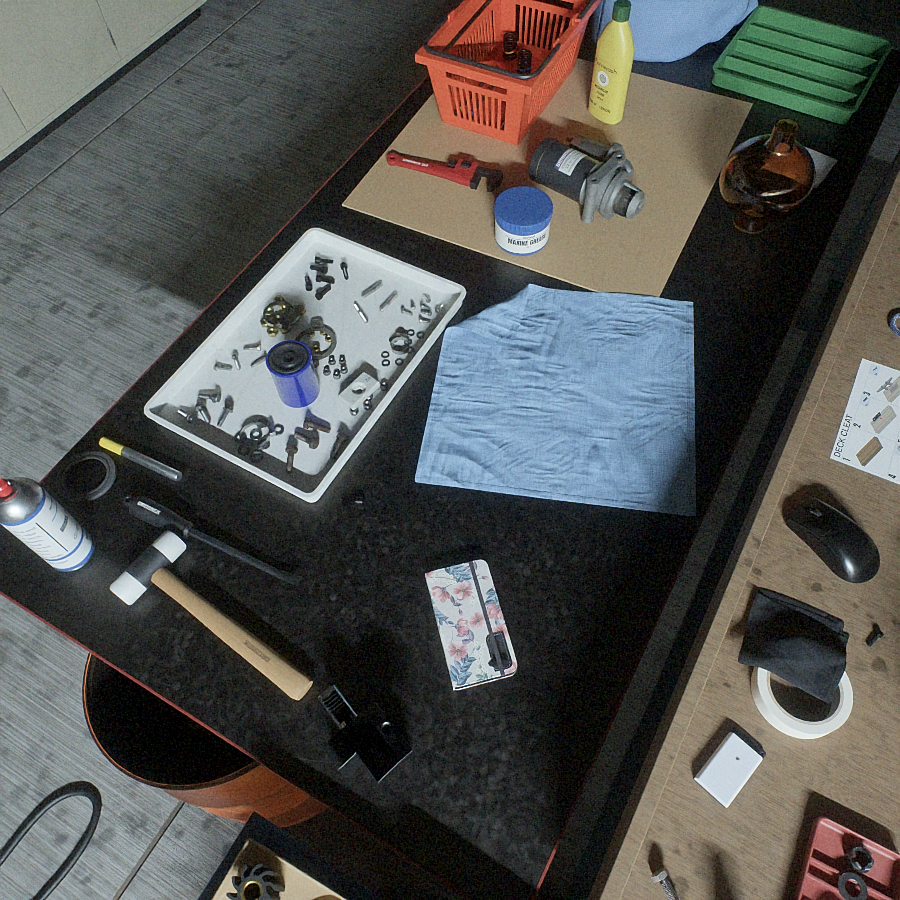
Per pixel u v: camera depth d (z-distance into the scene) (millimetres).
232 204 2653
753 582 950
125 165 2773
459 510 1124
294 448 1164
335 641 1028
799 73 1634
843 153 1506
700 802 824
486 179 1489
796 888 777
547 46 1653
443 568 1058
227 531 1116
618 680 992
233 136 2843
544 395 1225
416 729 967
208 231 2587
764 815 816
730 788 819
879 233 1170
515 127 1498
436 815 915
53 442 2164
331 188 1493
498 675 981
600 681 991
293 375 1135
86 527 1126
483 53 1640
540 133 1556
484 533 1104
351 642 1026
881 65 1590
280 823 1619
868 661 897
